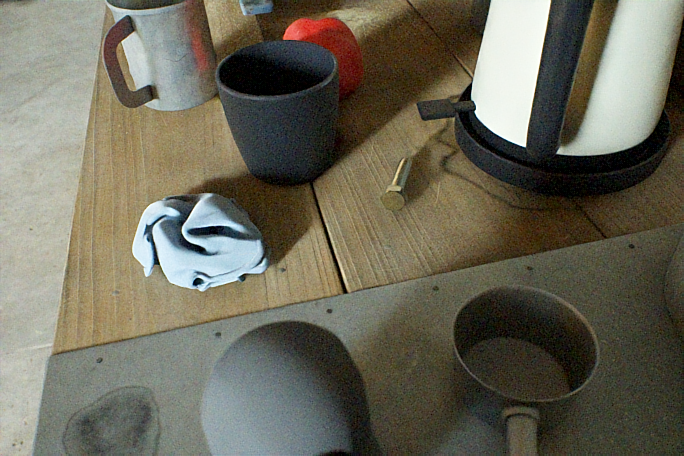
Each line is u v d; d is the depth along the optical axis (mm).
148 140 559
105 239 459
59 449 330
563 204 467
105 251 449
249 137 457
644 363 355
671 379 347
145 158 538
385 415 337
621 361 357
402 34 705
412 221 460
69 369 370
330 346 232
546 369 354
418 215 465
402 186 472
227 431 216
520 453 277
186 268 407
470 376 307
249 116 440
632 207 461
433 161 516
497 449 320
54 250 1715
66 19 2960
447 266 423
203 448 327
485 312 355
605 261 418
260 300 407
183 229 409
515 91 451
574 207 464
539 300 347
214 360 370
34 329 1502
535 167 479
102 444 331
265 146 458
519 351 364
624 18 393
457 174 499
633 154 470
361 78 579
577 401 339
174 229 424
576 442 321
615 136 448
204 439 331
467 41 684
